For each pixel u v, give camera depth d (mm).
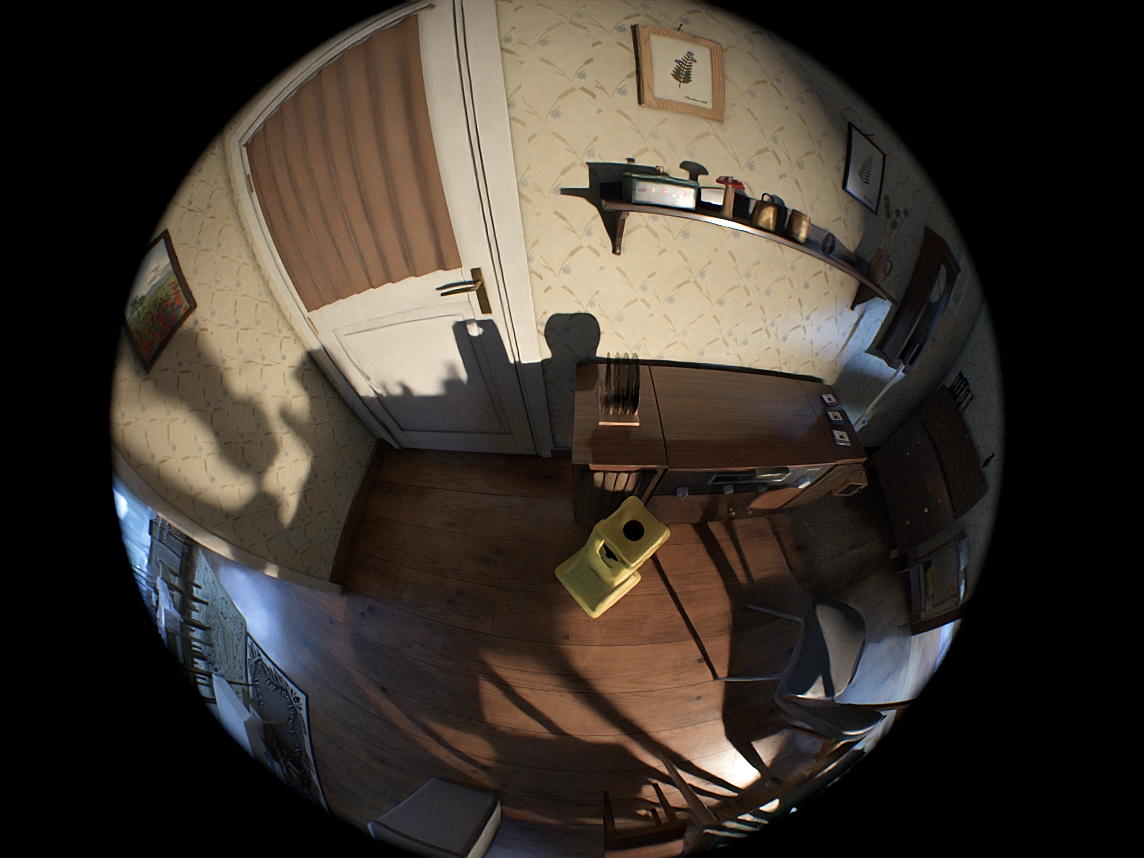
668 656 881
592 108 317
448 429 1465
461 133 366
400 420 1433
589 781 468
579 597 1073
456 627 1025
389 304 799
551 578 1173
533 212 567
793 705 275
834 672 320
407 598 1102
